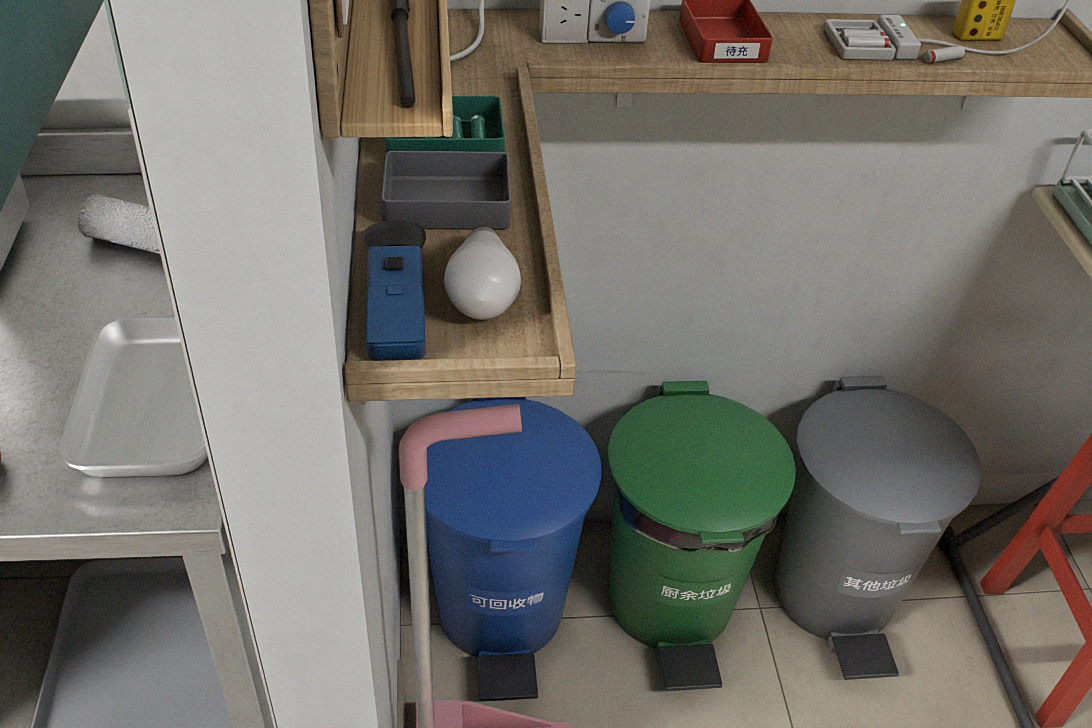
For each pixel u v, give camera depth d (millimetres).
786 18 1291
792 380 1745
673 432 1591
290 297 717
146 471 985
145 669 1679
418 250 884
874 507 1524
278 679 1029
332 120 664
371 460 1127
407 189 984
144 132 624
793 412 1797
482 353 832
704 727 1659
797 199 1501
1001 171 1498
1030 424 1873
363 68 720
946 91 1204
